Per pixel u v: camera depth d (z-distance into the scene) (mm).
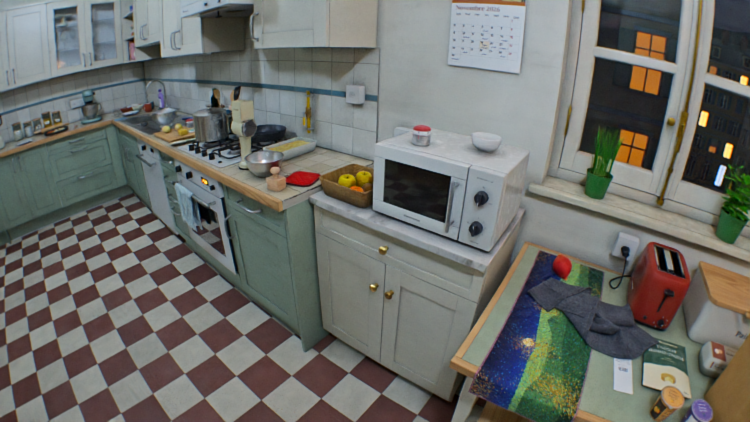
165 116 2333
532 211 1305
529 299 1008
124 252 2291
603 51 1053
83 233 2462
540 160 1222
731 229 808
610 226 1121
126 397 1207
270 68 1960
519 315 943
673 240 974
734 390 446
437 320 1204
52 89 2529
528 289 1054
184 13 1575
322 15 1199
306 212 1394
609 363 742
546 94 1127
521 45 1109
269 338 1722
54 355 1278
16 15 1758
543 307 965
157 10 2088
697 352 708
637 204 1112
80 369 1262
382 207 1207
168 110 2500
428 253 1118
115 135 2913
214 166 1585
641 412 582
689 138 943
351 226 1312
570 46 1122
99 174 2866
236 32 1961
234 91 2072
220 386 1393
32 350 1245
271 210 1383
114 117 2917
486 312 961
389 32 1422
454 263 1067
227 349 1612
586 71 1119
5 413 826
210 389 1367
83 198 2756
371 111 1618
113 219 2743
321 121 1841
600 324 851
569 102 1201
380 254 1256
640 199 1131
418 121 1492
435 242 1077
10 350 1173
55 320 1507
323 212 1375
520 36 1099
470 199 988
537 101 1156
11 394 938
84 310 1654
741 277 756
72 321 1544
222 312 1862
